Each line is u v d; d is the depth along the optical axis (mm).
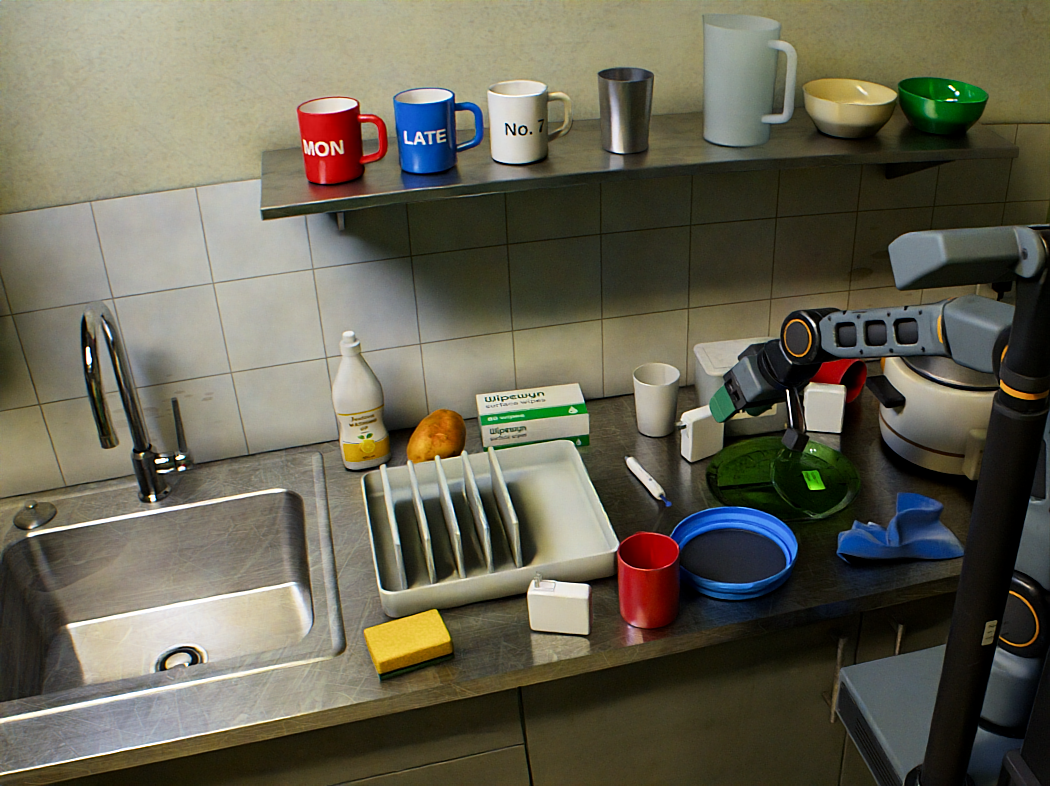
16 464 1551
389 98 1518
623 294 1857
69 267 1437
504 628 1467
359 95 1497
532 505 1682
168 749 1247
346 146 1360
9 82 1273
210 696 1307
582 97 1641
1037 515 1302
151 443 1637
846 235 1969
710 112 1730
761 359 1488
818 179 1883
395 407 1794
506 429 1761
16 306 1429
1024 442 1040
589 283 1819
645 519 1687
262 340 1631
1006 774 1277
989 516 1093
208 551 1653
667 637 1486
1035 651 1367
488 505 1672
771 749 1765
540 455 1754
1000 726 1454
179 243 1493
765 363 1486
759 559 1628
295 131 1485
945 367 1768
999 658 1413
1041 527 1302
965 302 1278
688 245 1855
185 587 1664
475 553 1578
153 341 1553
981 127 1796
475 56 1537
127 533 1579
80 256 1436
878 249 2013
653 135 1614
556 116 1641
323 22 1418
